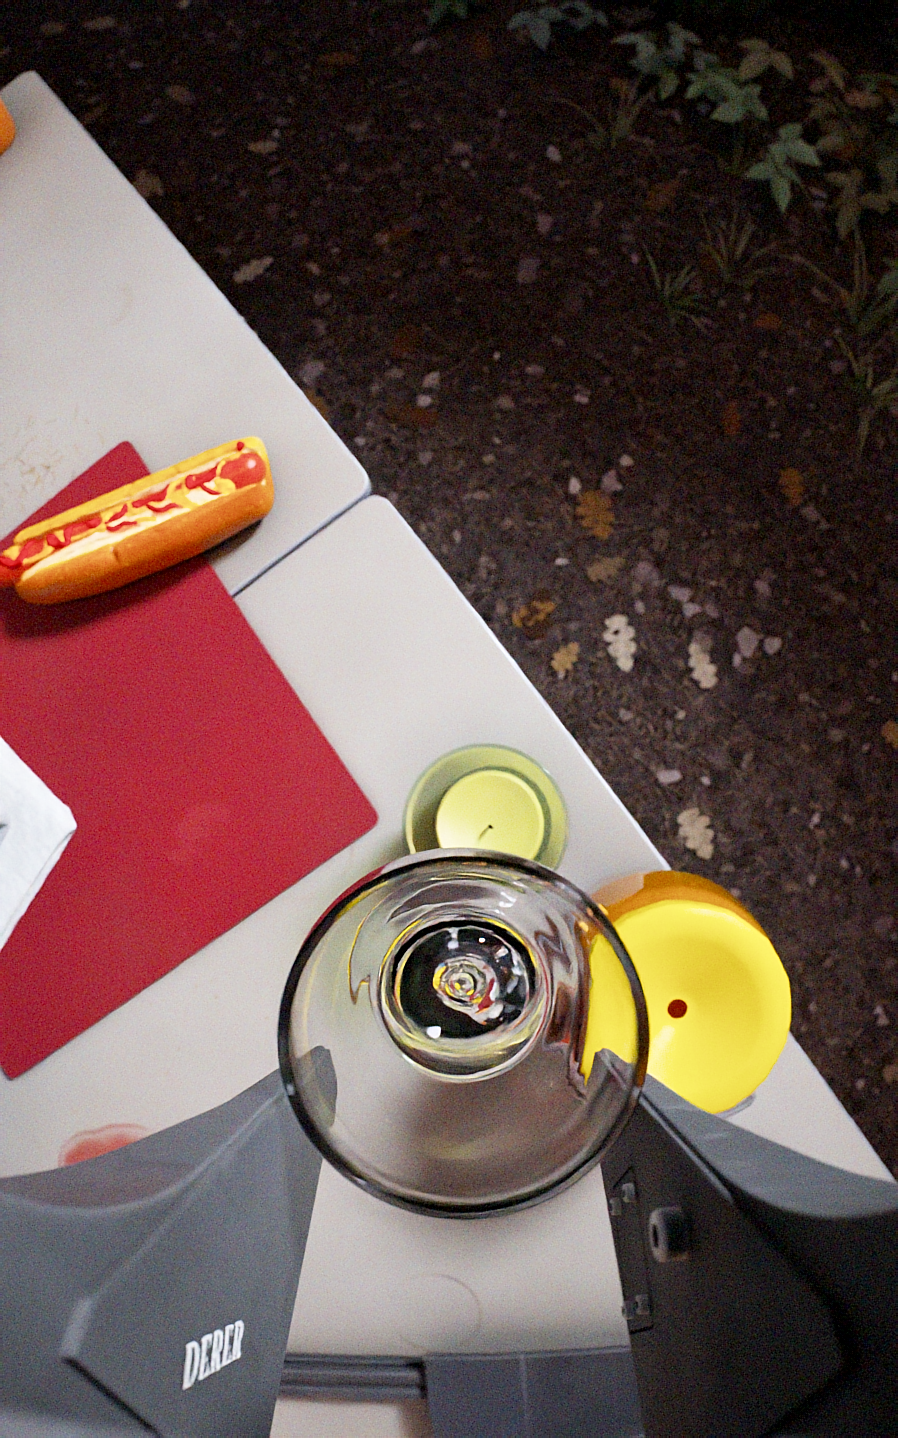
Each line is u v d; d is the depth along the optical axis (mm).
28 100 555
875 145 1163
